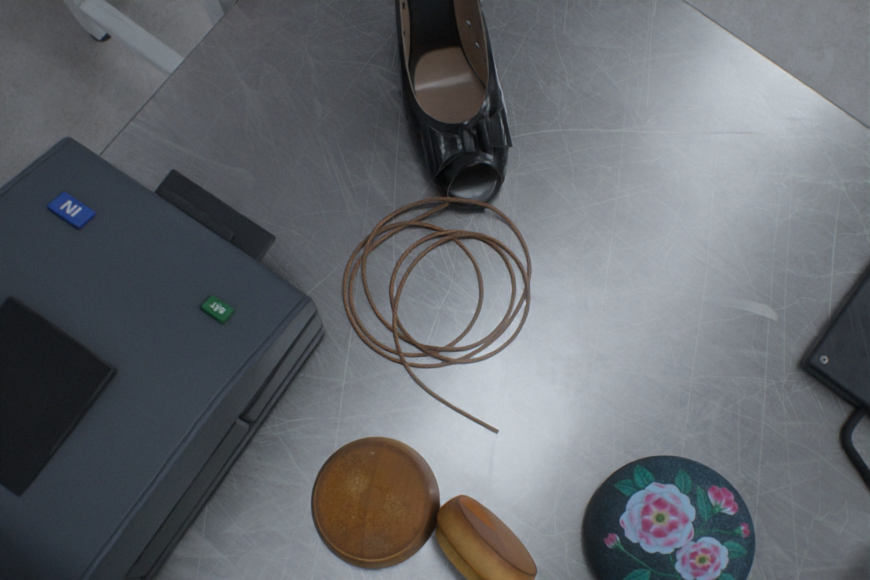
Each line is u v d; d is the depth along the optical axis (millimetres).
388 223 791
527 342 772
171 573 735
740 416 761
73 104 1769
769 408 762
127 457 595
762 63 821
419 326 774
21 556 583
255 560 737
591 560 719
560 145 805
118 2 1809
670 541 708
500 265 784
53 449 590
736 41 824
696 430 759
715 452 755
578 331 774
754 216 794
